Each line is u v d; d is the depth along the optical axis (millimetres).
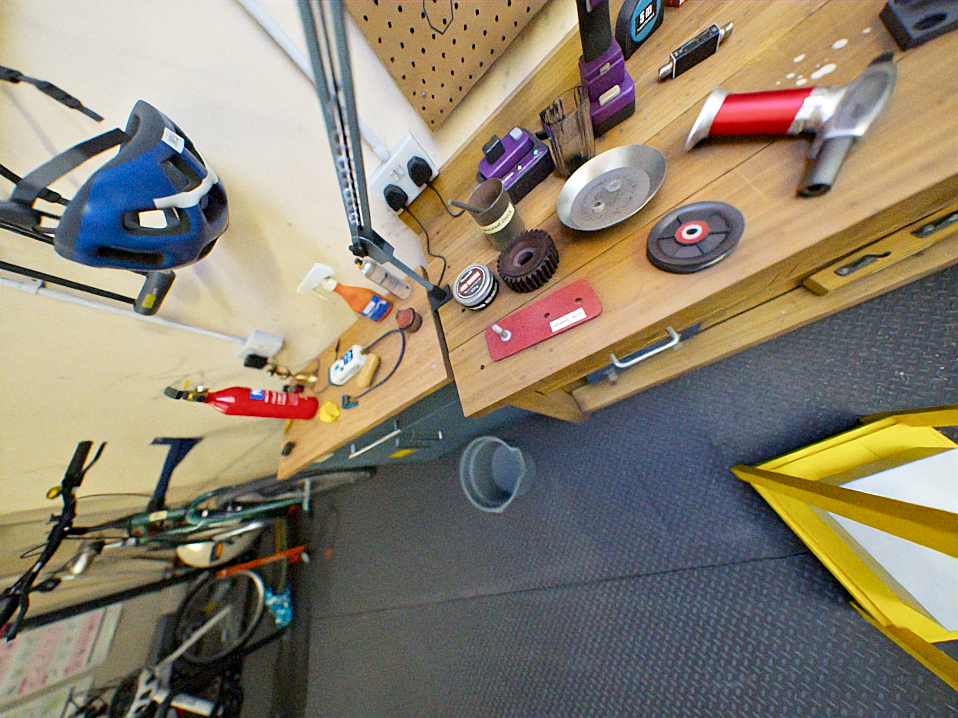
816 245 253
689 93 366
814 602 676
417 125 515
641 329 311
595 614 916
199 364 898
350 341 829
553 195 455
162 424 1141
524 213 483
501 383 400
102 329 691
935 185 220
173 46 365
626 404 1055
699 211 297
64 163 272
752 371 873
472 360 447
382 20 382
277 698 1686
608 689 843
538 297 408
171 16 346
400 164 530
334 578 1716
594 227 375
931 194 231
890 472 536
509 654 1027
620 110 401
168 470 1213
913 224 602
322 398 822
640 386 849
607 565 938
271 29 363
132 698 1234
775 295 728
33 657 2253
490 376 416
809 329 827
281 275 704
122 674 2528
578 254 391
